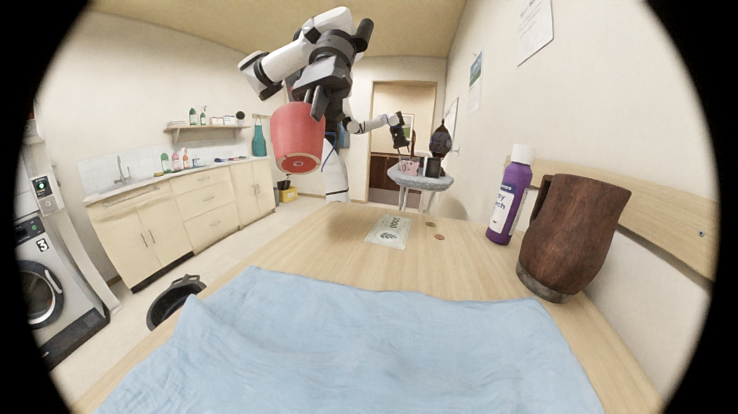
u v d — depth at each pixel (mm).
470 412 70
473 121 904
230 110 1696
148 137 865
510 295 184
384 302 180
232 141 1870
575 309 137
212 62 1194
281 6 872
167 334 95
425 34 1325
